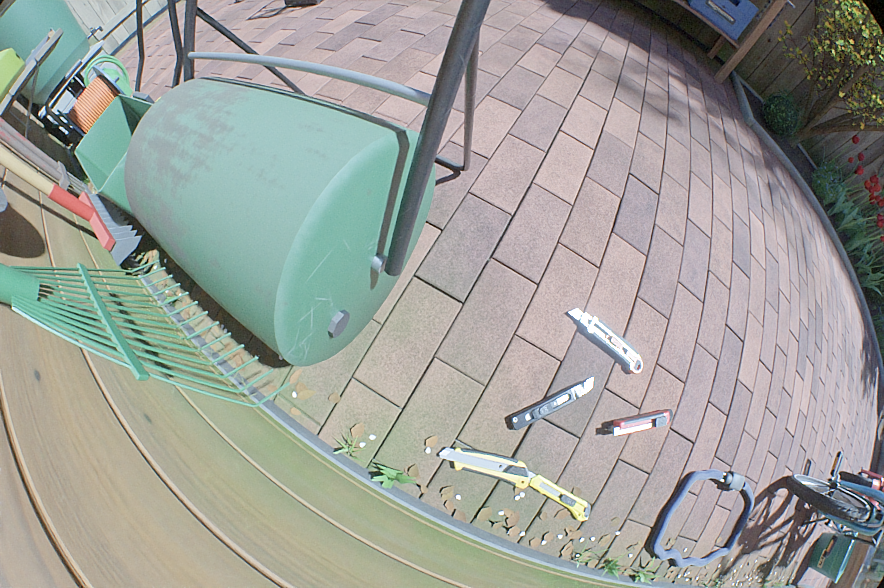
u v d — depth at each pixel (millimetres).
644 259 542
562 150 598
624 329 509
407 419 467
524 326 505
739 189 621
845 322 527
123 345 184
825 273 579
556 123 620
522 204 560
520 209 557
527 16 779
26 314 82
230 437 287
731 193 615
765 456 426
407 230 298
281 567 158
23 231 146
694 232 565
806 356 497
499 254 534
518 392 479
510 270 528
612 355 494
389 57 674
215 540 140
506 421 468
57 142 562
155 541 98
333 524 261
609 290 523
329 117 235
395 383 480
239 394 411
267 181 204
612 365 492
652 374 491
